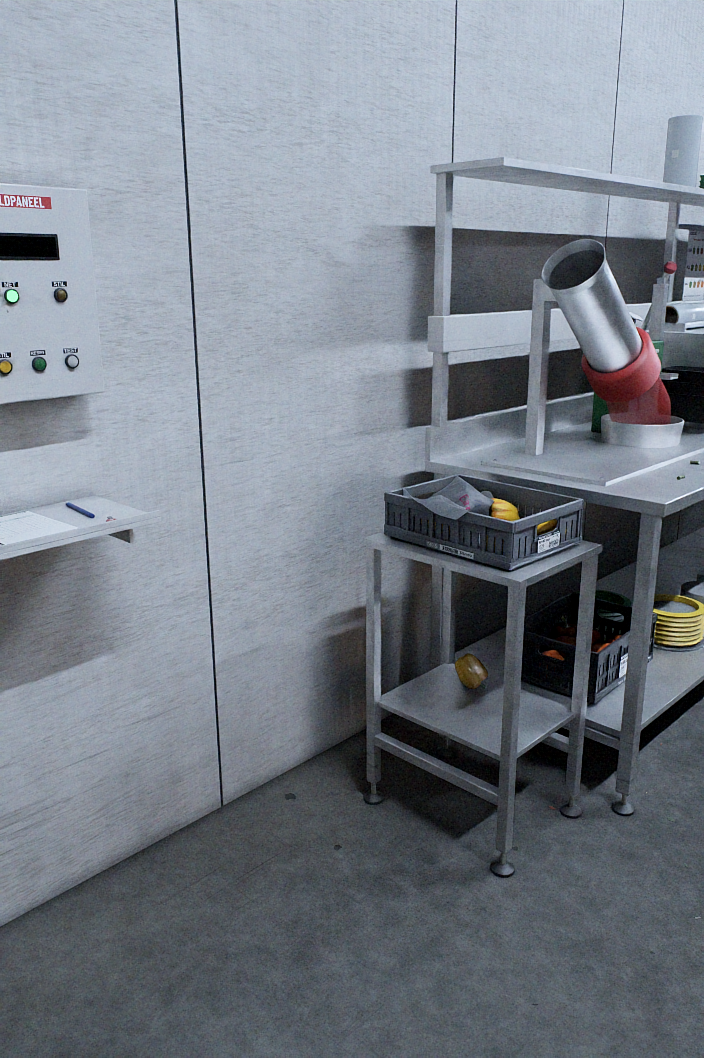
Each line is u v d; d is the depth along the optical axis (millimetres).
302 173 2170
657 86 3362
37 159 1686
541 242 2995
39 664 1904
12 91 1627
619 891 2061
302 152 2157
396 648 2845
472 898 2041
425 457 2554
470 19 2510
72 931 1947
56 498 1856
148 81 1822
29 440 1786
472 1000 1754
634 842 2238
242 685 2367
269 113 2062
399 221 2459
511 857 2184
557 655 2584
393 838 2261
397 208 2443
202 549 2173
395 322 2530
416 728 2808
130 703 2104
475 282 2769
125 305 1885
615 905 2016
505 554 1946
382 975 1819
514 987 1786
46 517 1733
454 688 2401
